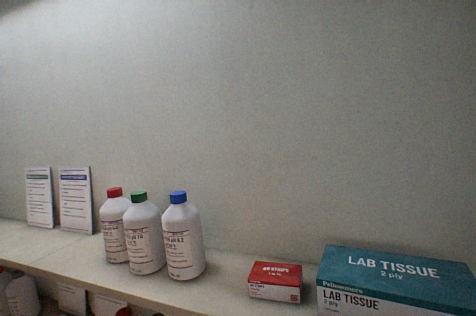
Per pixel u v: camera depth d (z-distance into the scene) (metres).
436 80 0.407
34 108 0.852
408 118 0.430
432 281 0.350
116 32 0.657
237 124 0.559
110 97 0.702
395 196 0.456
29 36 0.803
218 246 0.633
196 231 0.519
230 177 0.588
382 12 0.421
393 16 0.416
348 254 0.433
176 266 0.511
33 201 0.910
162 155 0.660
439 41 0.397
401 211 0.456
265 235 0.575
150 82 0.638
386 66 0.431
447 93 0.404
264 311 0.415
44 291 1.019
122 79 0.674
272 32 0.498
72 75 0.751
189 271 0.514
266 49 0.508
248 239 0.594
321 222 0.518
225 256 0.593
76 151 0.799
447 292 0.327
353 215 0.491
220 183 0.601
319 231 0.523
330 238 0.516
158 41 0.609
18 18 0.811
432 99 0.413
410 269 0.379
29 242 0.777
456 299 0.315
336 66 0.462
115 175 0.743
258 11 0.502
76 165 0.810
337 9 0.447
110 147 0.733
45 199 0.879
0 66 0.895
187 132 0.616
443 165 0.421
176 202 0.516
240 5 0.515
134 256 0.543
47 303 0.974
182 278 0.513
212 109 0.579
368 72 0.443
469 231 0.420
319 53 0.470
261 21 0.503
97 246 0.707
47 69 0.793
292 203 0.537
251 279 0.446
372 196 0.472
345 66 0.456
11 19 0.827
